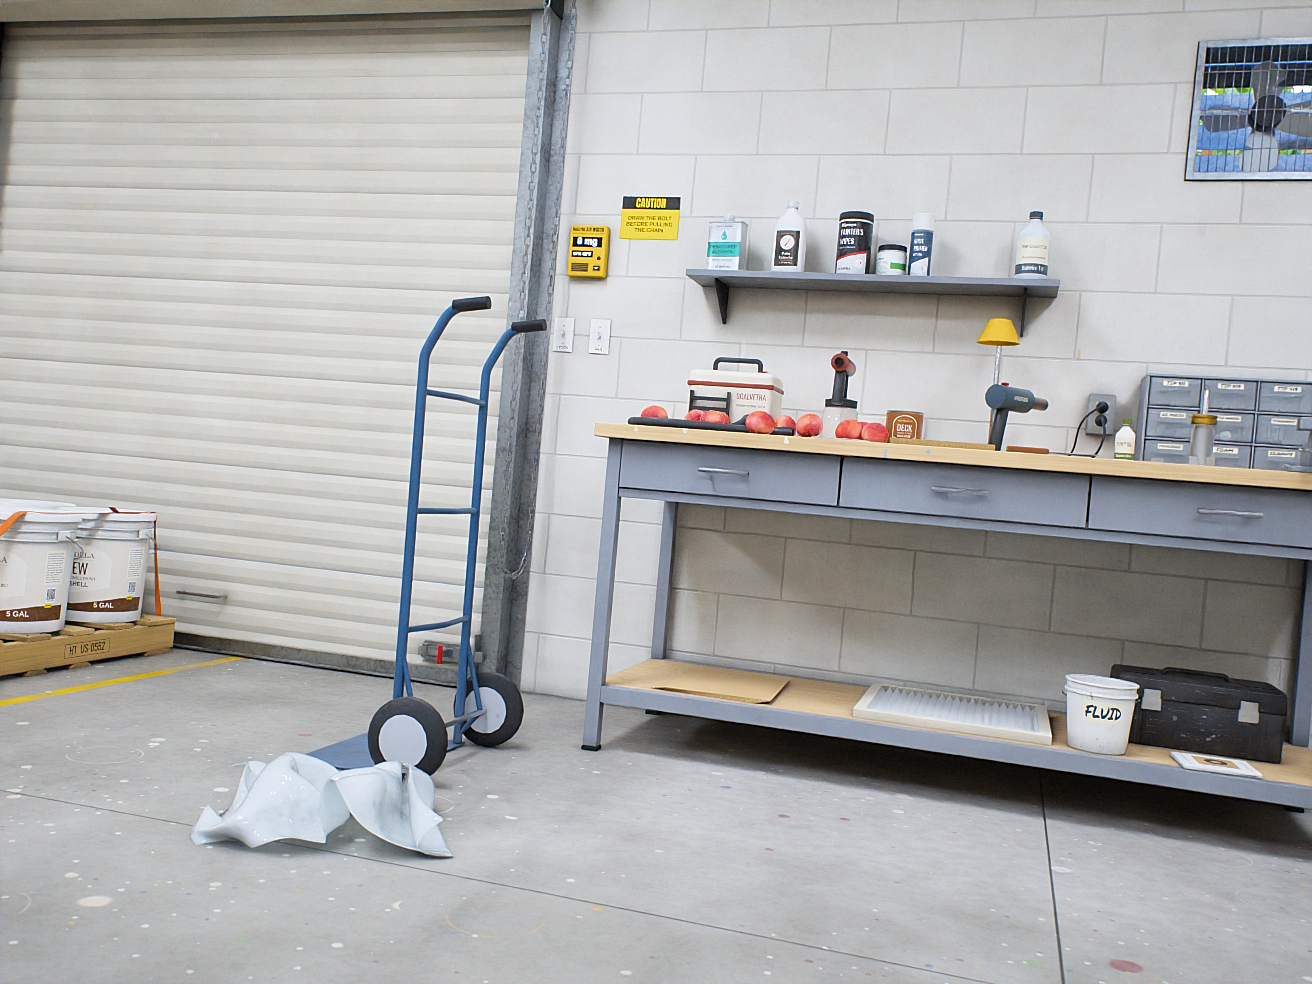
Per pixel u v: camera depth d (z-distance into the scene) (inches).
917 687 144.44
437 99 163.70
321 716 134.53
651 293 155.22
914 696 138.76
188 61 175.59
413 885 83.84
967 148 144.01
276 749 118.28
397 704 109.37
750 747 137.31
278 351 169.31
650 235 155.30
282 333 169.19
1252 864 108.27
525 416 158.92
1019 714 129.70
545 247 159.41
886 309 146.40
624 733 138.92
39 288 181.29
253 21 172.51
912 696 137.33
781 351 150.08
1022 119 142.25
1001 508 116.81
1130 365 138.23
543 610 158.73
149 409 174.91
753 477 124.03
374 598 162.98
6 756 108.38
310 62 169.68
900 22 146.63
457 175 162.46
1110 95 139.48
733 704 124.50
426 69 164.43
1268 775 113.10
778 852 98.60
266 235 170.64
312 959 70.48
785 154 150.44
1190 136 136.50
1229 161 139.91
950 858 101.30
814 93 149.52
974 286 137.36
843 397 133.93
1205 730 120.84
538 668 158.78
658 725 145.09
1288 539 109.56
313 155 168.88
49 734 117.24
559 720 143.05
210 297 172.58
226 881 81.81
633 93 156.47
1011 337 132.04
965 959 79.21
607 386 156.73
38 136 182.69
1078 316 139.97
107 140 179.18
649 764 124.92
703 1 153.95
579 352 157.96
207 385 172.00
